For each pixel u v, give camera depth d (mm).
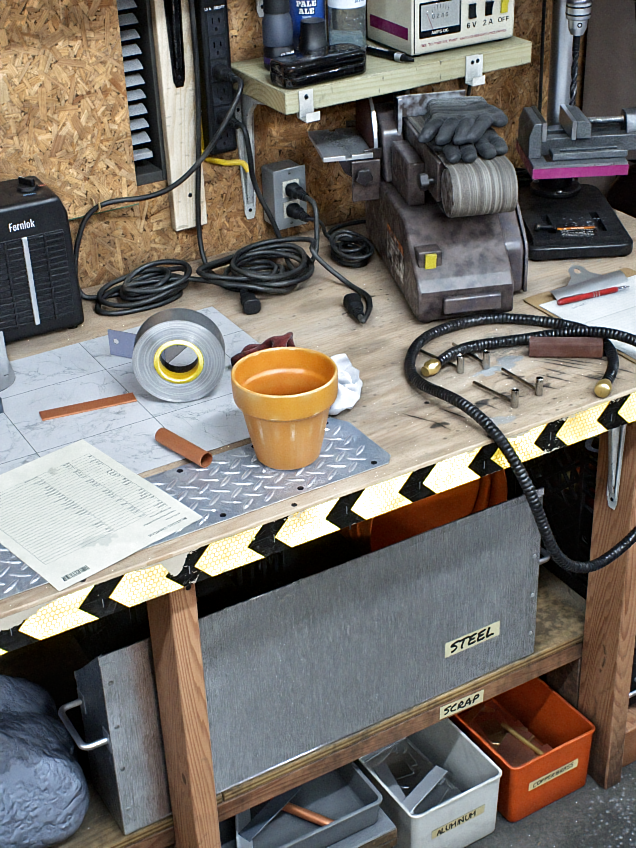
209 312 2256
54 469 1842
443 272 2166
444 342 2133
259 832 2212
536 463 2473
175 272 2406
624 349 2081
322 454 1850
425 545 2081
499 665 2302
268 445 1793
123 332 2099
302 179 2435
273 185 2411
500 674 2307
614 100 2656
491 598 2216
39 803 1929
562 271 2351
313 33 2243
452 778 2473
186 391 1984
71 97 2193
